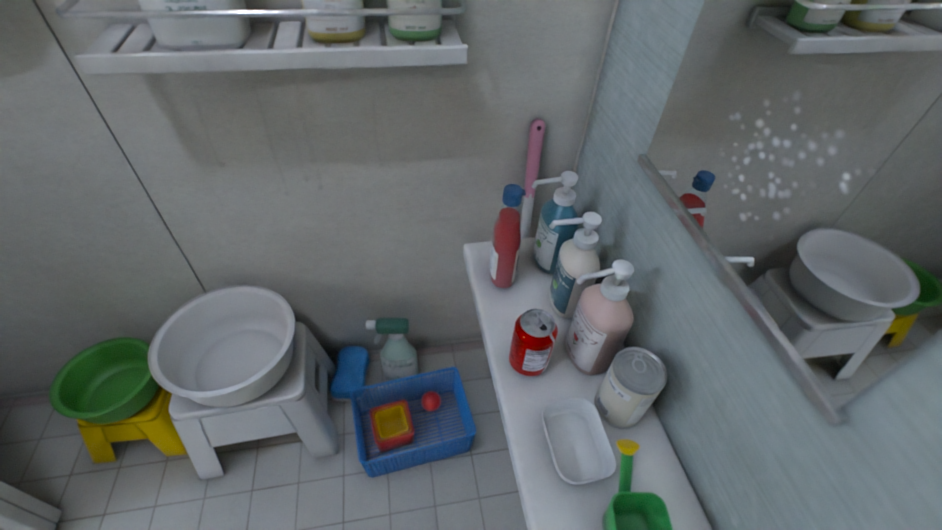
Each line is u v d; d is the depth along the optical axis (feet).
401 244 3.312
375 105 2.519
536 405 2.341
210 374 3.079
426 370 4.125
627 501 1.920
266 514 3.276
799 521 1.534
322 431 3.352
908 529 1.189
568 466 2.127
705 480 2.019
